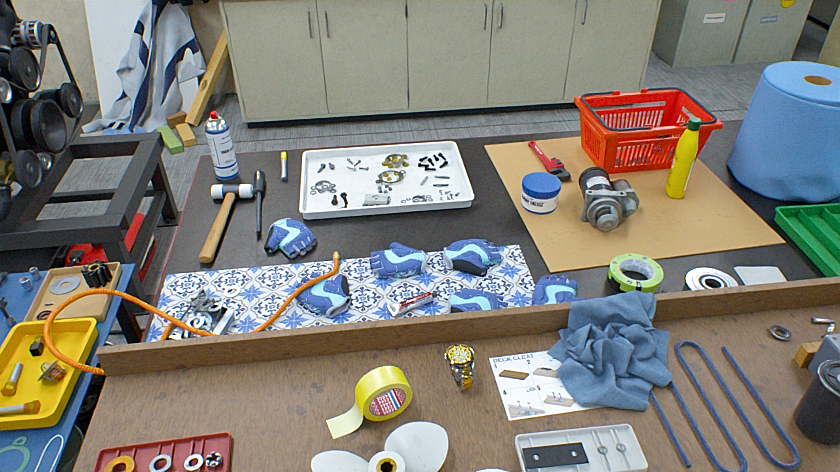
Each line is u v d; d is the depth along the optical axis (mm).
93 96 4052
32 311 1271
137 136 2737
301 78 3549
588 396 1031
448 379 1079
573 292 1372
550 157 1879
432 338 1135
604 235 1566
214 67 3780
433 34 3493
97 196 2868
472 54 3594
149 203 3111
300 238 1525
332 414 1022
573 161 1859
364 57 3522
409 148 1898
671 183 1680
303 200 1668
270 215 1649
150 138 2722
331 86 3602
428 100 3734
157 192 2865
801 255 1505
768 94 1609
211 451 963
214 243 1517
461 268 1448
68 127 3763
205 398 1049
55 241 2215
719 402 1038
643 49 3714
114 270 1390
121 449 960
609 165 1774
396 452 912
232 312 1317
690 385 1067
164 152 3523
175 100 3760
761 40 4433
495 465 946
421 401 1042
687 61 4463
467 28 3497
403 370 1096
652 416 1016
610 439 977
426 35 3491
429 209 1660
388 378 974
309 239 1536
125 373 1088
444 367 1101
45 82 3957
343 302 1341
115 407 1035
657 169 1818
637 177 1786
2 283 1361
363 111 3723
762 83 1637
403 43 3502
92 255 2523
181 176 3316
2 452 1024
